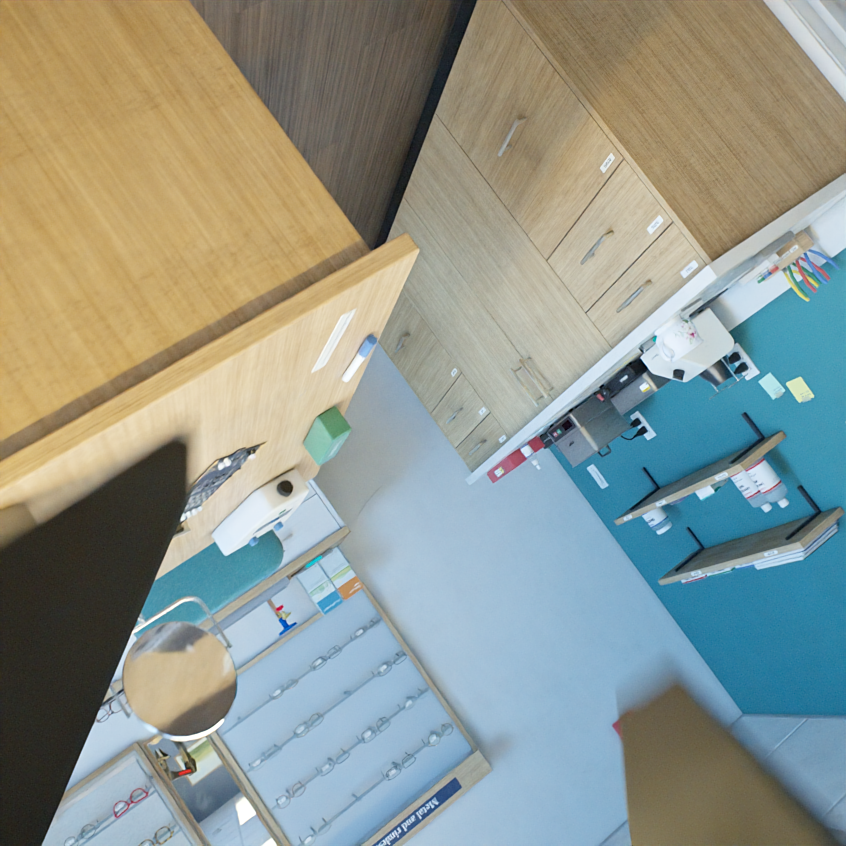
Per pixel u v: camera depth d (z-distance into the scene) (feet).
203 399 3.347
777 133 6.625
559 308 8.084
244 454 4.547
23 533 0.194
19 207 3.214
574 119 6.573
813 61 6.880
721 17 6.815
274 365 3.537
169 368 3.088
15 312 3.112
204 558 8.146
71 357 3.110
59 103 3.352
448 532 13.377
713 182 6.389
